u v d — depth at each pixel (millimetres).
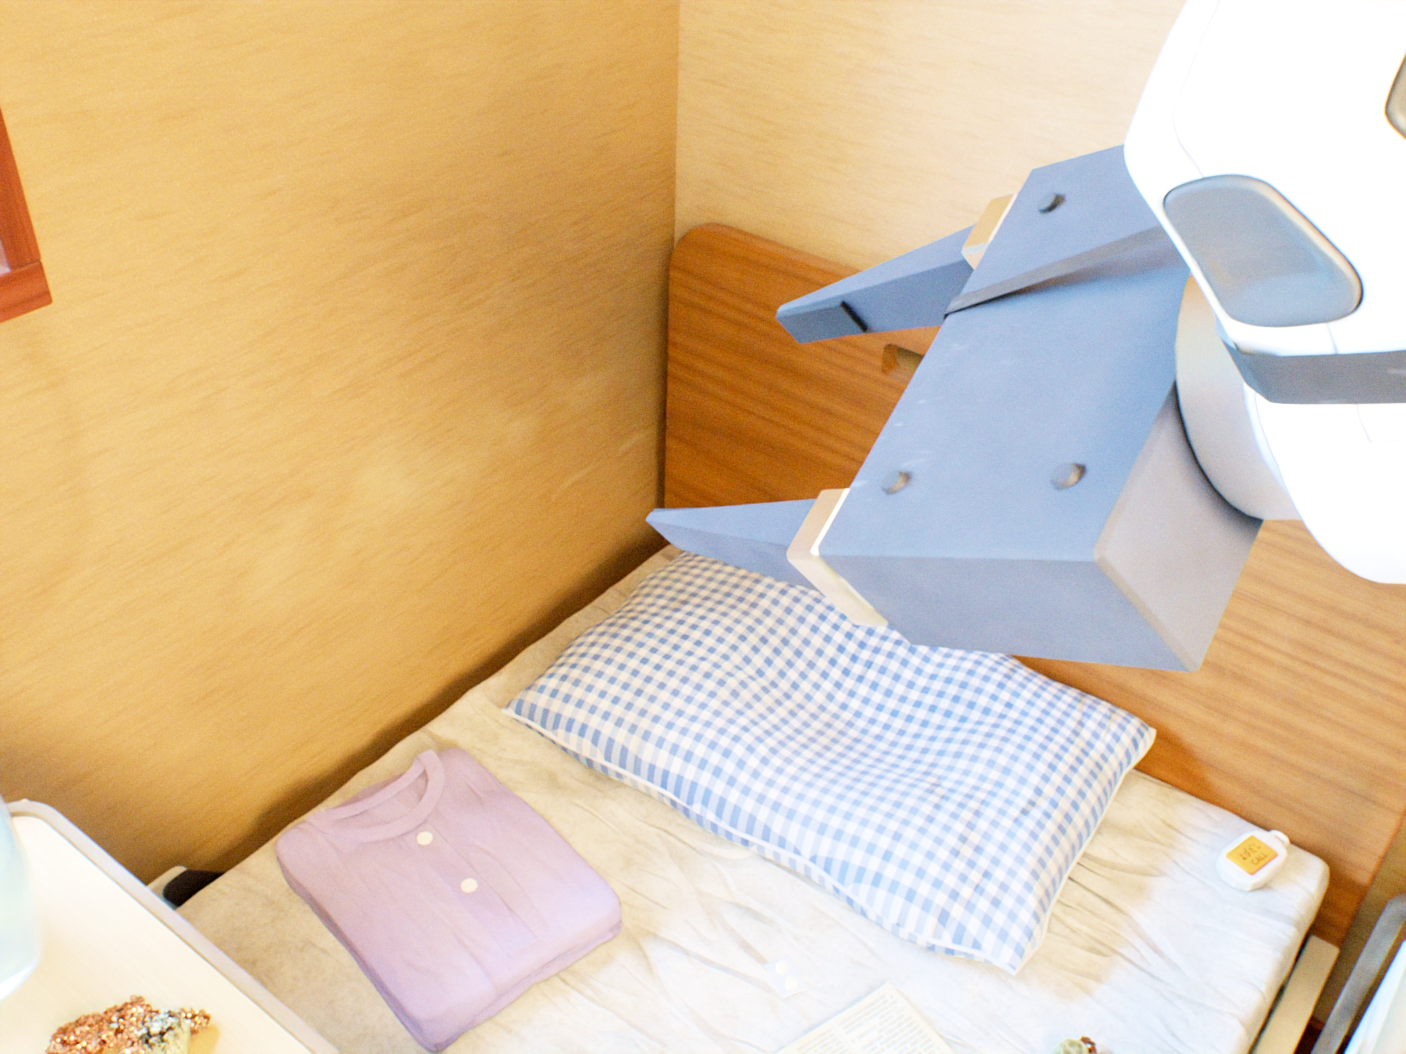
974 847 1181
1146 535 260
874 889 1177
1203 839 1324
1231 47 202
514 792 1346
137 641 1187
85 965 749
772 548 353
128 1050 682
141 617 1181
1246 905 1259
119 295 1044
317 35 1098
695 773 1264
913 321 409
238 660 1295
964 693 1330
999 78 1262
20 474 1034
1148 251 301
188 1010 727
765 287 1460
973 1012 1160
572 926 1167
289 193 1135
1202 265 219
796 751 1282
